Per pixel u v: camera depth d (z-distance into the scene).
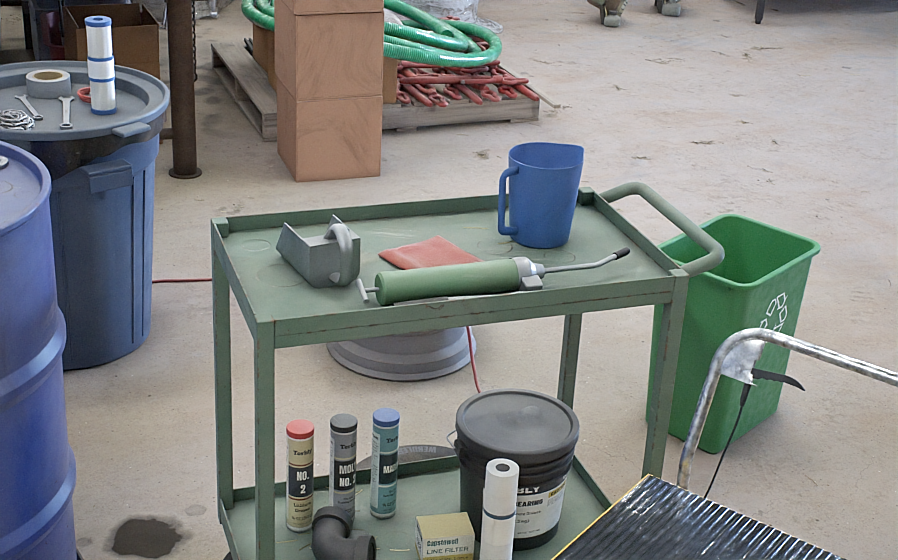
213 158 5.195
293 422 2.691
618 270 2.512
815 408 3.719
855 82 6.570
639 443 3.505
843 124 5.976
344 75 4.906
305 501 2.728
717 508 2.155
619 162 5.396
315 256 2.346
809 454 3.505
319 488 2.899
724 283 3.253
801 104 6.210
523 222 2.564
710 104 6.142
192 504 3.161
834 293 4.394
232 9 7.196
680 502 2.164
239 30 6.837
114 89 3.602
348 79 4.918
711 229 3.590
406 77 5.869
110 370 3.700
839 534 3.196
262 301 2.319
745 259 3.647
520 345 3.954
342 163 5.045
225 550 3.012
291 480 2.707
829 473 3.430
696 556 2.040
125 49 5.090
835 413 3.701
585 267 2.448
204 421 3.489
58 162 3.364
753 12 7.733
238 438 3.425
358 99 4.958
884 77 6.670
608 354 3.934
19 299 2.193
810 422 3.650
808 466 3.453
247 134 5.459
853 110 6.166
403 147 5.421
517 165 2.521
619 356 3.926
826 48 7.107
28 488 2.325
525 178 2.519
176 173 5.003
